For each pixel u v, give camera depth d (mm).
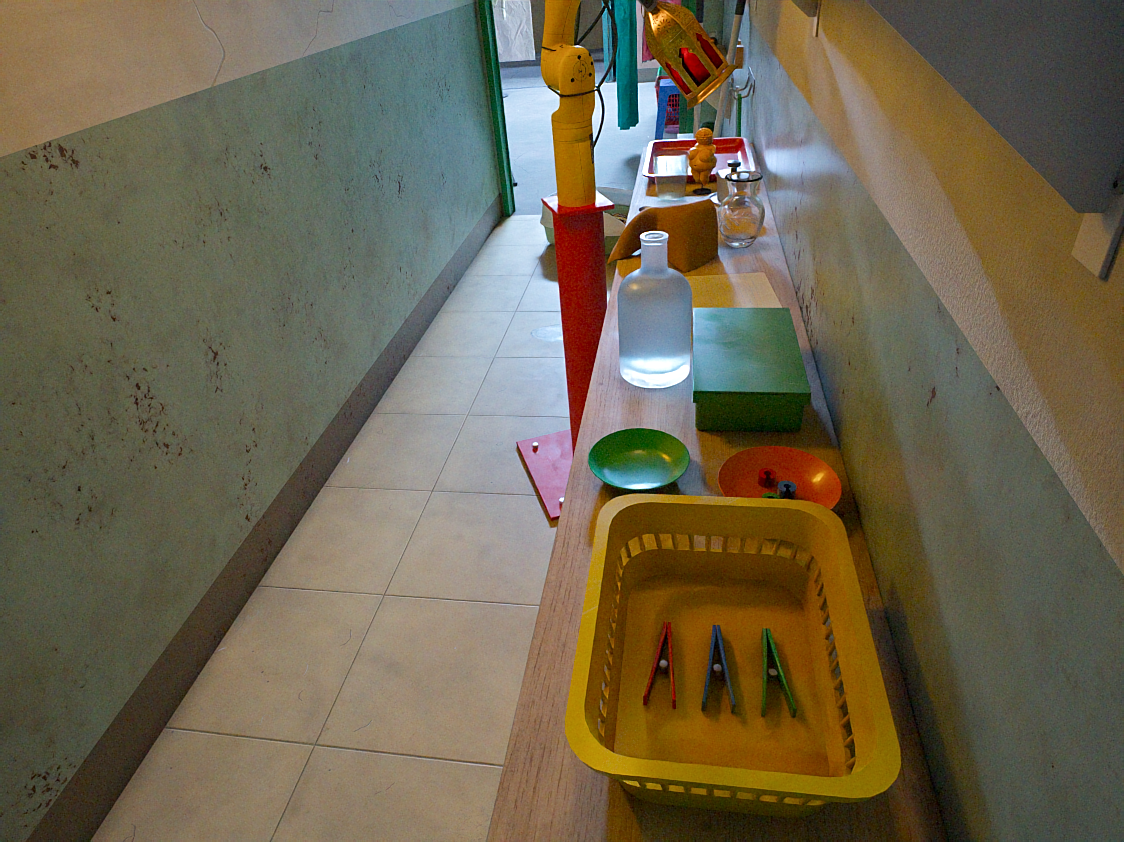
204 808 1329
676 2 5348
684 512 557
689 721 472
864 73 641
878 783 363
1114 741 253
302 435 2004
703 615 544
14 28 1108
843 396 700
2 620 1115
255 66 1740
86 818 1282
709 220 1112
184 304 1514
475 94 3552
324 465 2133
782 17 1217
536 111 6678
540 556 1814
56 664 1215
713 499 556
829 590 498
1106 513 262
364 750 1404
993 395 361
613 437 725
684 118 3816
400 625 1662
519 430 2293
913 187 496
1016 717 327
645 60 5614
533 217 4073
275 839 1271
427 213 2934
